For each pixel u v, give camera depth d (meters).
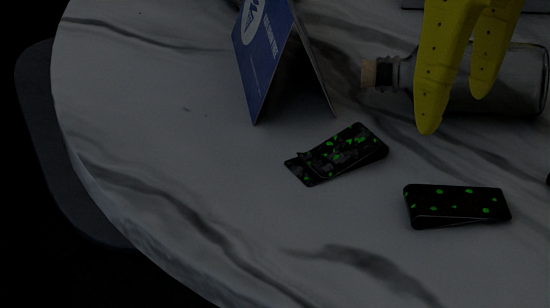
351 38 0.638
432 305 0.467
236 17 0.654
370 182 0.532
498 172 0.541
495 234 0.505
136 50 0.622
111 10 0.657
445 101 0.454
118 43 0.627
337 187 0.529
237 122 0.569
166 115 0.572
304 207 0.516
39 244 1.627
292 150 0.551
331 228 0.505
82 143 0.551
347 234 0.502
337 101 0.587
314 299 0.468
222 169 0.538
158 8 0.660
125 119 0.569
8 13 2.154
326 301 0.468
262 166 0.540
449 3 0.432
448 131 0.567
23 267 1.438
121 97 0.584
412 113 0.579
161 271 1.588
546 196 0.527
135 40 0.630
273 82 0.599
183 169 0.537
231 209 0.514
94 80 0.597
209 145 0.553
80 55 0.616
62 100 0.581
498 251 0.495
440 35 0.438
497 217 0.507
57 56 0.615
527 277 0.482
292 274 0.480
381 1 0.673
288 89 0.594
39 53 1.162
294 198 0.521
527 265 0.489
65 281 1.566
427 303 0.468
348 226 0.506
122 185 0.526
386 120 0.574
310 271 0.482
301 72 0.608
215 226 0.504
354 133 0.550
